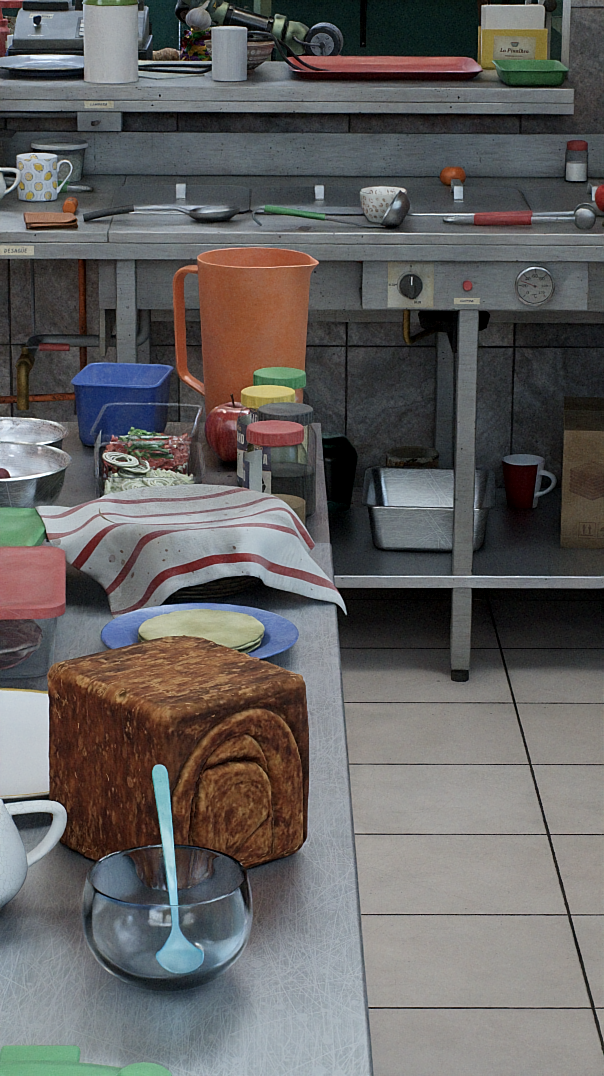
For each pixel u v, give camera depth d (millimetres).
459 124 5744
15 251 5080
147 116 5730
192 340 5861
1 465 3229
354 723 5118
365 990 1932
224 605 2739
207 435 3416
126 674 2123
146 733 2060
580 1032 3889
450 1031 3889
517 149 5741
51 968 1960
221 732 2081
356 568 5332
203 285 3470
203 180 5681
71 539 2805
